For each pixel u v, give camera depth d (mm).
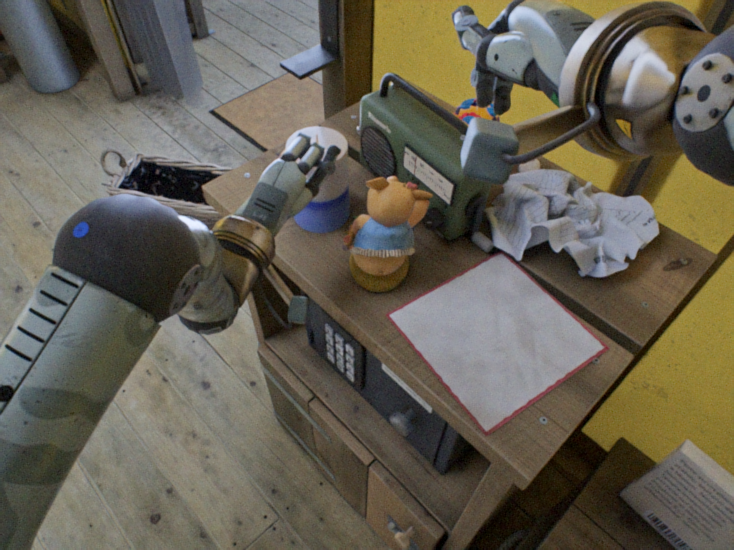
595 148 238
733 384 861
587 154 831
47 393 241
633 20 214
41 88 2212
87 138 2047
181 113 2156
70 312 247
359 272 622
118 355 260
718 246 749
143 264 257
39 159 1966
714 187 711
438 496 856
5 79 2274
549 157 888
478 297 631
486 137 191
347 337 819
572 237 641
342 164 627
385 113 663
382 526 1064
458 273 655
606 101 213
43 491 246
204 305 399
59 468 250
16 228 1749
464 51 895
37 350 242
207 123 2118
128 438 1315
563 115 220
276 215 525
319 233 693
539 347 589
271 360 1009
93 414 259
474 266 660
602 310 623
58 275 253
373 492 960
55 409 243
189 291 294
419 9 916
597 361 578
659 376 971
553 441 524
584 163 844
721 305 799
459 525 771
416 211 592
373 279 616
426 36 937
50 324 245
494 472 581
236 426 1339
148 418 1349
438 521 837
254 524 1197
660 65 185
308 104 2189
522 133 208
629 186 804
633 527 779
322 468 1199
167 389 1399
